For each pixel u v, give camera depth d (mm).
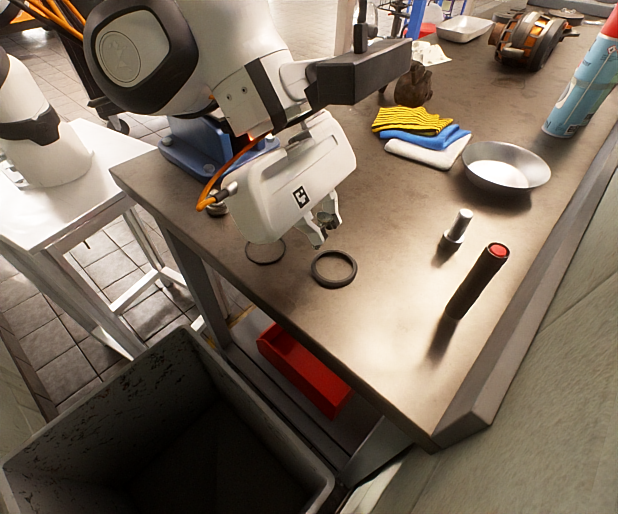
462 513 180
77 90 2919
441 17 3484
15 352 1208
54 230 621
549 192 575
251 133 324
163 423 989
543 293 305
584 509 104
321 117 392
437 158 610
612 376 136
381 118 721
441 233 500
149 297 1476
